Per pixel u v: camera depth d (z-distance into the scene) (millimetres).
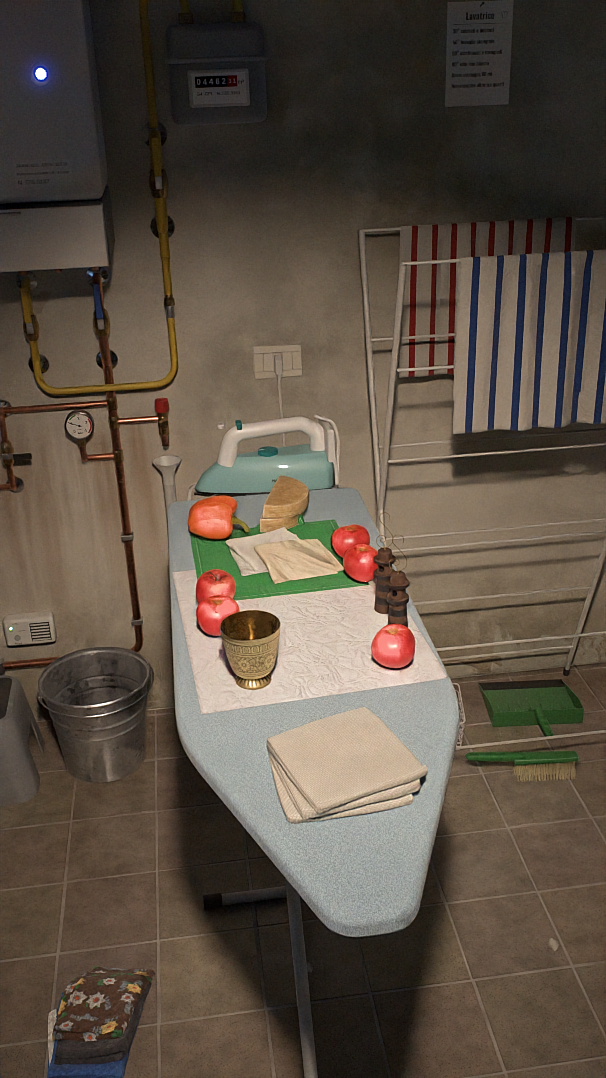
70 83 1926
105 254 2043
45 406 2463
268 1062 1867
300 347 2499
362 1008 1966
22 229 2002
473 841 2371
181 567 1735
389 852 1102
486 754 2544
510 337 2054
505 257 1980
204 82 2093
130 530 2630
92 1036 1864
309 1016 1697
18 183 1986
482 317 2018
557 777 2557
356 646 1485
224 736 1299
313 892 1056
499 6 2243
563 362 2073
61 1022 1880
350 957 2078
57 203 2026
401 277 1973
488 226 2373
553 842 2359
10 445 2464
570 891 2221
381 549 1539
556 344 2061
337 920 1025
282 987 2017
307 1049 1686
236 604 1512
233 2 2131
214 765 1247
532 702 2859
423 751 1259
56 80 1920
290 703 1361
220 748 1277
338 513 1917
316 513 1921
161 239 2333
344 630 1527
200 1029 1935
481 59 2284
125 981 1975
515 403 2103
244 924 2166
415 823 1142
